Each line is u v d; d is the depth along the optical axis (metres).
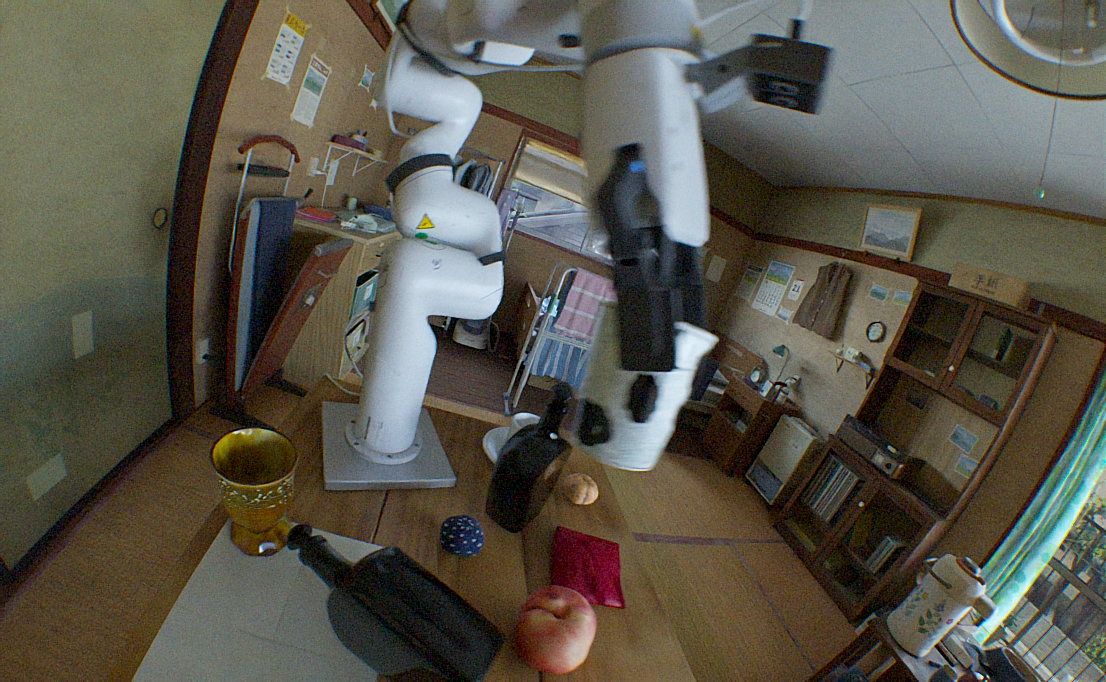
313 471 0.447
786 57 0.140
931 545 1.281
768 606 1.395
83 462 0.571
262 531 0.305
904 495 1.350
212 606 0.227
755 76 0.154
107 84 0.395
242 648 0.212
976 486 1.194
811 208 2.886
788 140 2.318
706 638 1.159
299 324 1.389
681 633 1.158
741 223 3.462
